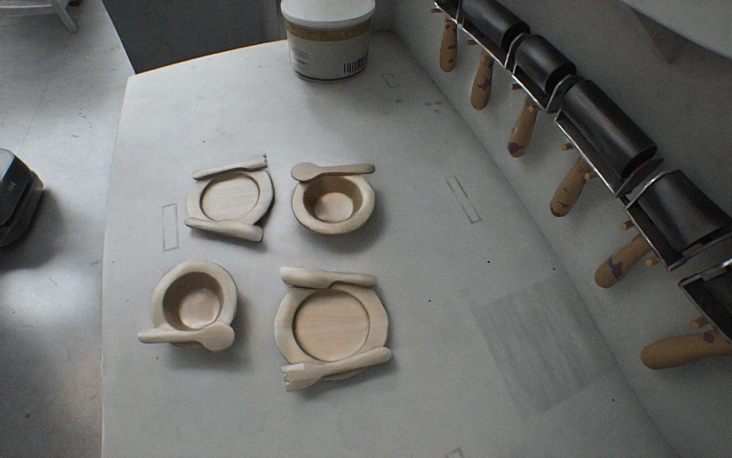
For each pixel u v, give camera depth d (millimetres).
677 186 249
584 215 422
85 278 1295
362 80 705
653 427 356
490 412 372
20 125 1819
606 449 342
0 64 2190
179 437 338
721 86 236
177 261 463
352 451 345
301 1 623
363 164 525
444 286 463
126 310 417
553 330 430
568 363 404
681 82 260
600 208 392
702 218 233
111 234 480
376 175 563
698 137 258
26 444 953
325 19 578
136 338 398
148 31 1527
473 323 435
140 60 1627
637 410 366
